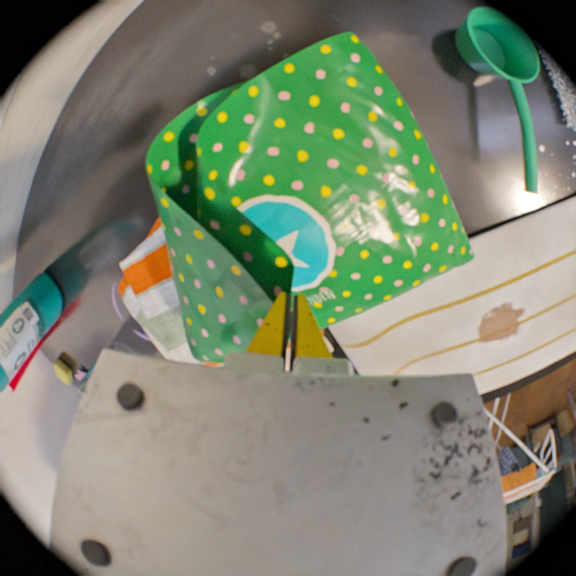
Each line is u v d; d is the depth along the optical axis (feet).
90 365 1.468
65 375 1.567
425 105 0.456
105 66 0.446
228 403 0.164
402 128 0.395
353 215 0.466
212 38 0.419
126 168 0.655
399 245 0.504
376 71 0.343
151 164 0.357
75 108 0.526
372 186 0.443
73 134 0.585
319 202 0.451
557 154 0.397
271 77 0.342
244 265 0.429
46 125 0.525
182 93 0.515
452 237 0.517
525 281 0.626
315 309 0.625
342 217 0.466
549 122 0.355
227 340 0.465
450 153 0.509
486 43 0.291
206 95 0.518
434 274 0.565
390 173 0.432
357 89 0.354
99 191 0.710
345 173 0.431
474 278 0.662
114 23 0.337
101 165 0.653
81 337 1.276
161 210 0.374
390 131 0.395
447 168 0.532
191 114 0.363
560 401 5.335
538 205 0.504
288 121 0.391
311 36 0.403
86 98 0.508
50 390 1.683
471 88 0.394
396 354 0.850
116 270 0.901
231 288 0.408
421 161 0.429
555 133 0.364
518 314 0.696
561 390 5.019
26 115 0.378
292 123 0.393
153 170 0.366
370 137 0.399
